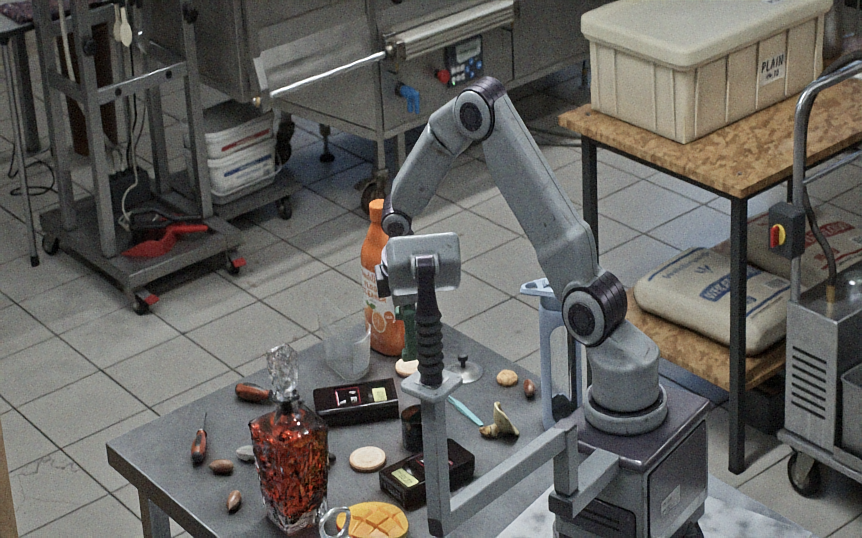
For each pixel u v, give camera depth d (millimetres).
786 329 4762
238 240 5897
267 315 5663
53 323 5726
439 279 2169
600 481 2470
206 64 5899
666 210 6115
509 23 6418
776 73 4737
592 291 2529
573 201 6238
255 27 5679
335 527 2852
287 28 5821
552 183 2549
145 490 3043
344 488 2948
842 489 4583
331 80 5964
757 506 2814
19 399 5313
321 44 5908
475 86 2552
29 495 4850
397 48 6005
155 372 5394
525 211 2562
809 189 6175
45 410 5245
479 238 6035
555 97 7111
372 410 3117
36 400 5301
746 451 4771
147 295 5690
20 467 4983
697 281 4884
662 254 5826
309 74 5899
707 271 4930
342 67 5909
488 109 2538
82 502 4800
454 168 6567
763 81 4711
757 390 4826
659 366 5198
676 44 4504
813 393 4429
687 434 2582
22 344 5618
